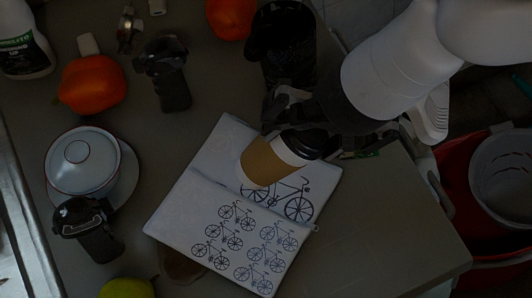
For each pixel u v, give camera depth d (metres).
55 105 1.162
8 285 1.059
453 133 2.056
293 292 1.013
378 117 0.785
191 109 1.151
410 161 1.079
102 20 1.240
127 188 1.093
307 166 1.079
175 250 1.054
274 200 1.066
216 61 1.184
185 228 1.051
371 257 1.024
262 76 1.164
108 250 1.029
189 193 1.073
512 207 1.781
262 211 1.049
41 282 1.050
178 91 1.106
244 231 1.043
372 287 1.006
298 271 1.025
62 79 1.129
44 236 1.080
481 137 1.762
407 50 0.705
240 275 1.012
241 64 1.177
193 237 1.043
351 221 1.049
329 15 1.609
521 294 1.848
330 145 0.940
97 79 1.110
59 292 1.039
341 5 1.599
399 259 1.019
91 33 1.219
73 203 0.946
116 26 1.232
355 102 0.779
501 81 2.111
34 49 1.150
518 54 0.638
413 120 0.803
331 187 1.065
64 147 1.059
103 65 1.124
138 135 1.140
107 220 1.084
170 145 1.127
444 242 1.023
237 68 1.175
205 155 1.101
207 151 1.103
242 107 1.144
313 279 1.018
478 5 0.618
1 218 1.106
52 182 1.048
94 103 1.126
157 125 1.144
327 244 1.038
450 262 1.010
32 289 1.047
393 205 1.053
